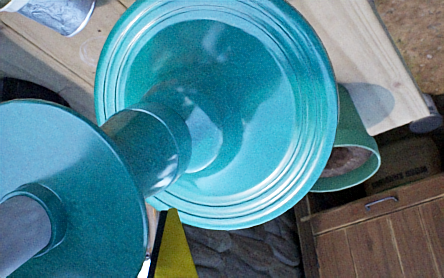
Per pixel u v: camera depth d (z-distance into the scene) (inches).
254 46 8.26
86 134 4.42
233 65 8.09
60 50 23.66
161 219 5.60
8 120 4.61
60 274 4.81
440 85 87.00
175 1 8.55
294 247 82.14
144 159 5.75
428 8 72.72
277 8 8.14
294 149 8.54
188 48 8.27
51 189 4.64
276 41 8.28
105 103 9.33
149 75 8.50
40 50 23.58
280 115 8.32
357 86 27.56
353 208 78.78
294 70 8.30
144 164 5.73
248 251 70.32
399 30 75.75
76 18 20.13
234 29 8.34
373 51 25.48
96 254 4.66
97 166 4.46
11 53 23.55
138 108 6.39
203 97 7.39
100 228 4.59
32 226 4.30
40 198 4.49
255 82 8.12
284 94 8.31
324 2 22.68
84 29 22.77
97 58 24.26
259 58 8.22
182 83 7.46
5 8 18.04
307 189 8.67
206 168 7.86
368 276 73.55
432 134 98.87
